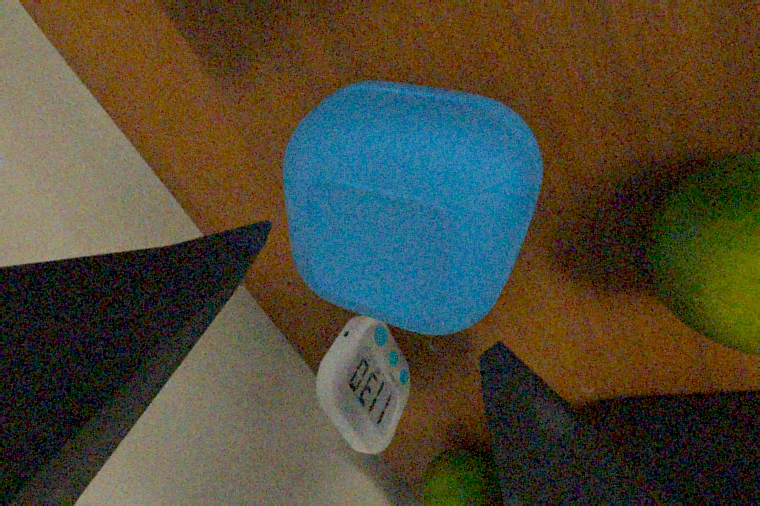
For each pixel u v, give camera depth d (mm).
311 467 272
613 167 119
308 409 284
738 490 121
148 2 151
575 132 118
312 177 114
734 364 141
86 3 163
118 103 191
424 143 101
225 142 178
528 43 109
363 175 107
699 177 91
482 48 115
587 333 159
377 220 113
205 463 213
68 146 199
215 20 144
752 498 117
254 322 266
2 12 188
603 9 99
